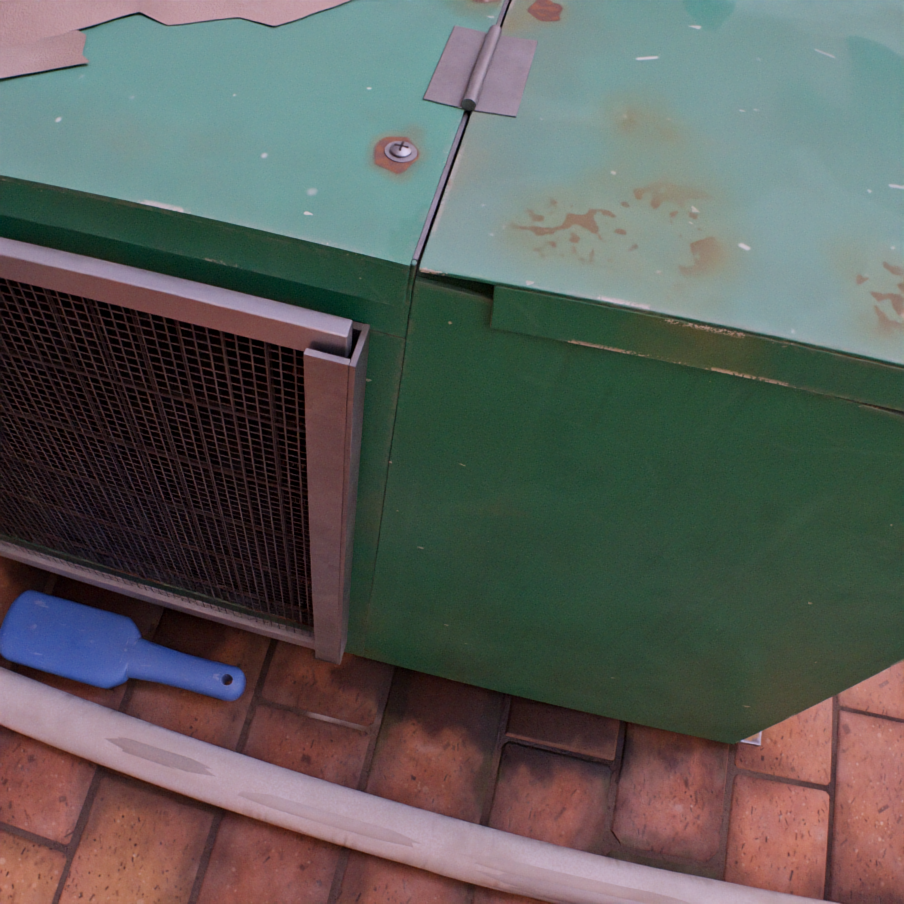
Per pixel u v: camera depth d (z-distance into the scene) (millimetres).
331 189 331
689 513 429
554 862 667
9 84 345
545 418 386
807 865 741
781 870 736
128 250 347
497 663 702
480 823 733
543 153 353
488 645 668
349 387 357
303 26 389
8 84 345
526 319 326
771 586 478
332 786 686
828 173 354
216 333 414
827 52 413
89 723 673
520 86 378
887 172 358
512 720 784
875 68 407
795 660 565
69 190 316
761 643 552
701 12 427
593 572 512
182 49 370
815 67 403
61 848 669
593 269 316
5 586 781
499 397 380
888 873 743
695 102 379
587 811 749
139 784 709
